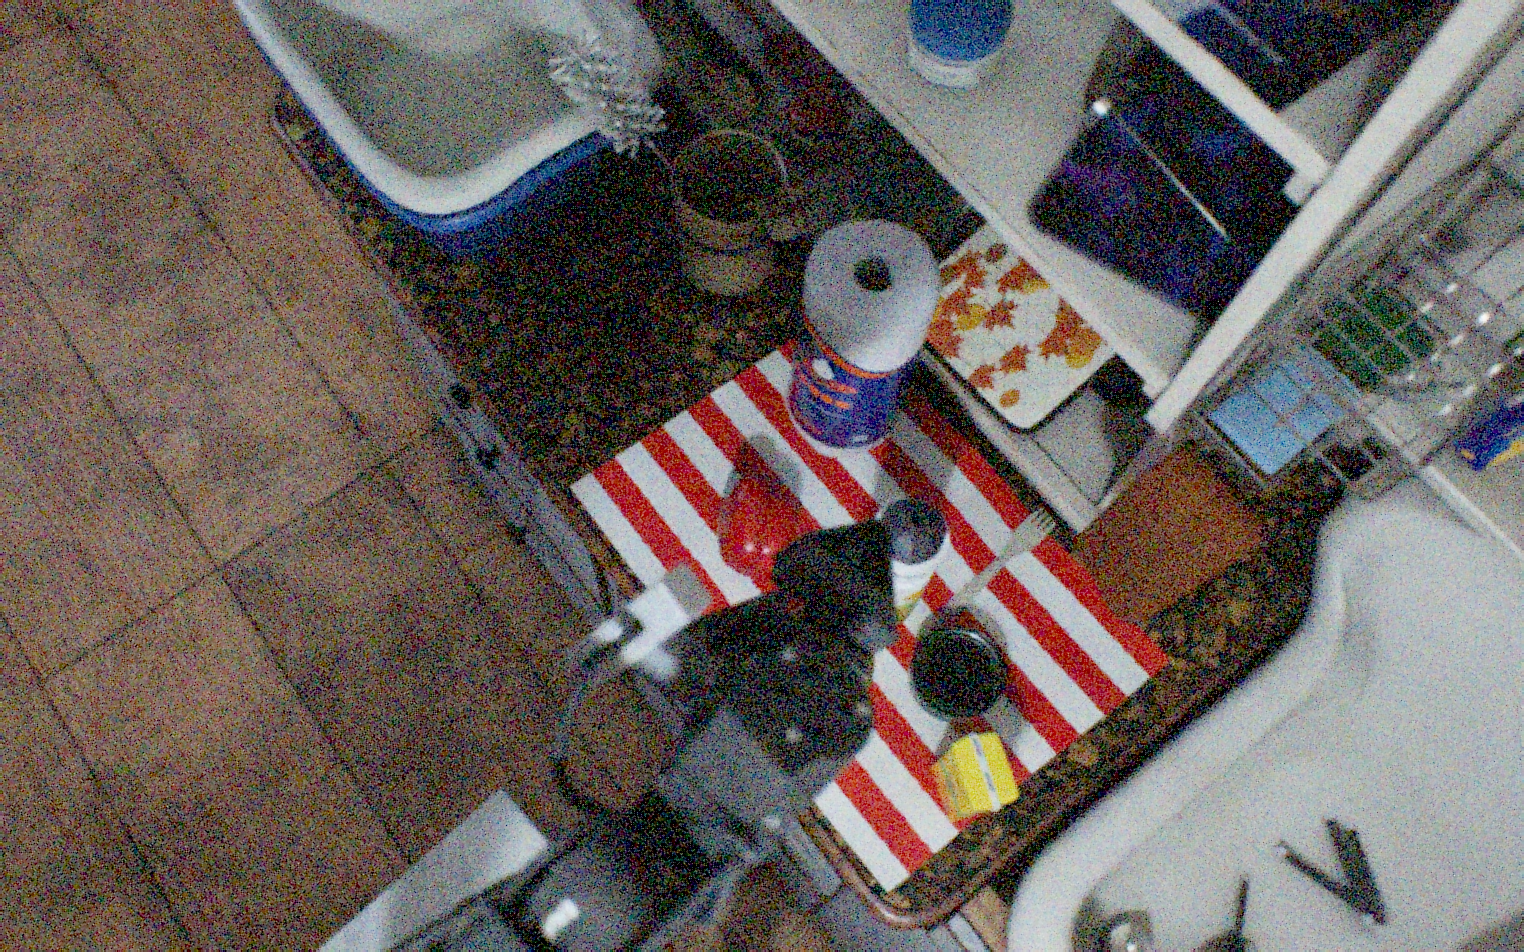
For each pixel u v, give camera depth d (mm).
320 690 2105
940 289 1072
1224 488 894
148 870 1996
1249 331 788
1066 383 1214
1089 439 1235
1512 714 1127
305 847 2011
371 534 2207
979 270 1257
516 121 1397
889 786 1164
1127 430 1239
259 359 2333
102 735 2074
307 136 1428
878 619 671
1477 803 1228
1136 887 1274
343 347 2343
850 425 1221
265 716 2088
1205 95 972
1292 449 879
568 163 1207
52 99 2546
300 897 1983
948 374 1260
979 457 1287
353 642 2136
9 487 2234
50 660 2120
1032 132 961
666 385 1315
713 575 1238
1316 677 1202
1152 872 1279
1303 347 842
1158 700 1197
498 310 1347
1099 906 1264
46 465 2250
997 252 1256
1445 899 1274
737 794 565
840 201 1335
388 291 1824
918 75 972
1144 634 1220
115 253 2414
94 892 1983
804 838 1482
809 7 1004
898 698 1195
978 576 1237
